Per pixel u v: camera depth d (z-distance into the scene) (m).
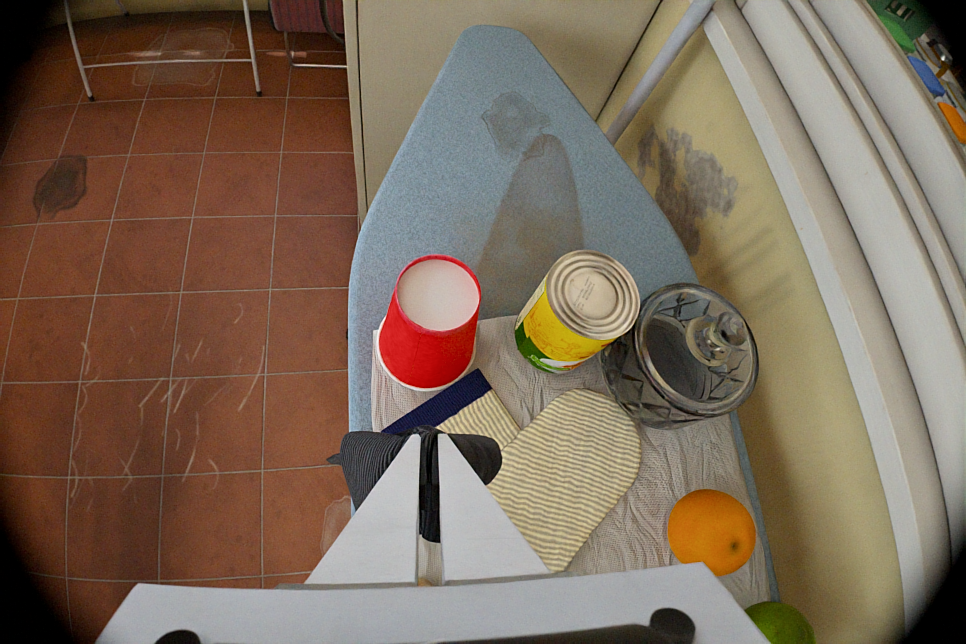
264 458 1.136
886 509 0.355
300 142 1.515
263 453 1.142
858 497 0.384
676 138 0.641
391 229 0.456
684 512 0.361
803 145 0.443
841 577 0.394
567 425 0.410
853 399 0.393
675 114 0.640
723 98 0.543
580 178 0.529
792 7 0.462
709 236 0.586
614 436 0.414
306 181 1.463
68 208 1.270
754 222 0.509
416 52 0.689
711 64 0.558
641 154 0.732
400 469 0.134
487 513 0.112
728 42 0.492
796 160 0.430
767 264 0.493
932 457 0.331
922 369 0.345
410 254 0.449
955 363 0.316
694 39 0.584
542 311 0.358
